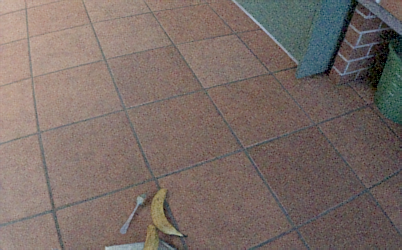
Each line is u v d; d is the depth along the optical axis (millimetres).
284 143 1115
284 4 1285
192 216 912
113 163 1006
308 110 1234
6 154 986
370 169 1068
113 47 1395
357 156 1102
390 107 1203
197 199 949
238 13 1671
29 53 1337
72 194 920
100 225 867
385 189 1015
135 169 999
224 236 879
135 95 1209
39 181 937
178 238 865
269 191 987
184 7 1669
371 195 998
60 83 1224
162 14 1605
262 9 1541
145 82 1260
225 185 988
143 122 1127
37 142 1031
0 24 1482
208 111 1187
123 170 993
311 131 1162
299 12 1218
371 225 923
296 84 1330
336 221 929
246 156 1068
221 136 1115
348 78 1337
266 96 1264
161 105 1187
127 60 1342
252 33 1555
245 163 1049
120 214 895
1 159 971
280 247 866
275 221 920
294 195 981
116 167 997
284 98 1266
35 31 1447
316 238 889
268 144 1107
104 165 998
